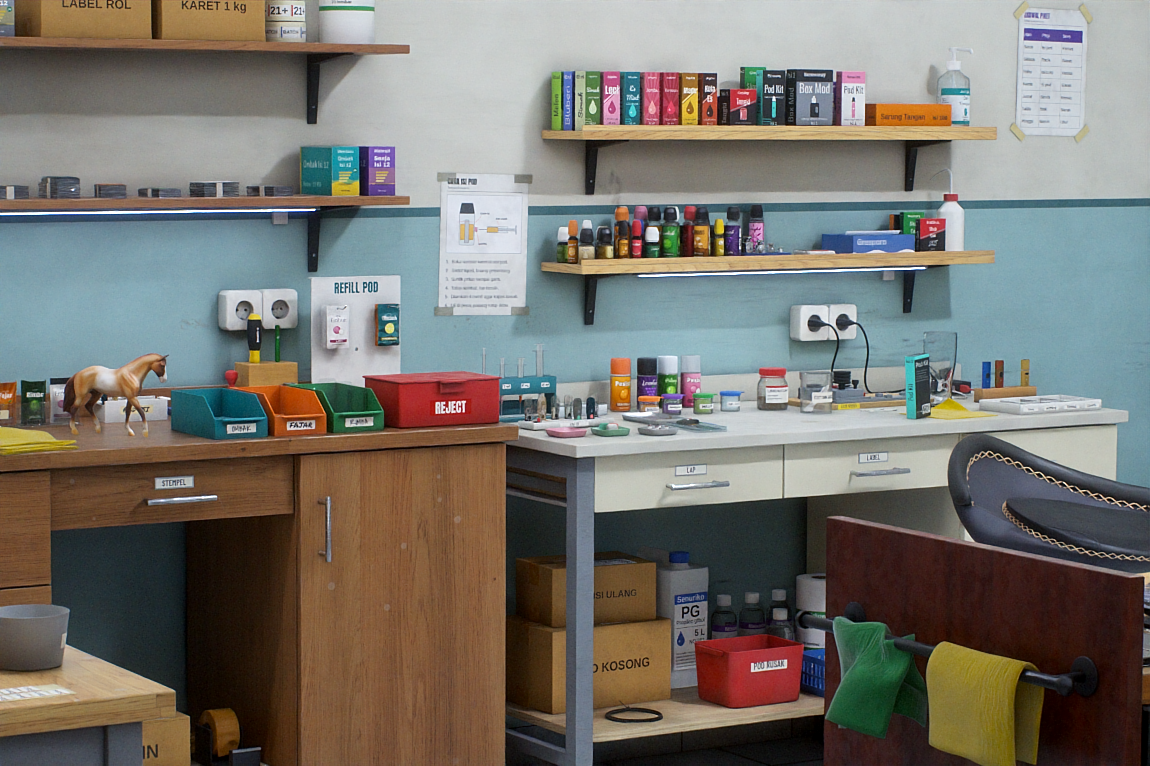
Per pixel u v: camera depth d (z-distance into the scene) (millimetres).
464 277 6140
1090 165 7006
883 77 6666
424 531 5526
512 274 6200
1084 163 6996
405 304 6074
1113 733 3468
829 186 6612
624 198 6332
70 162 5669
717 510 6524
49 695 3052
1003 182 6872
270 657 5522
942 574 3735
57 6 5445
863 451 6017
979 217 6843
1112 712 3468
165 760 5416
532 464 5820
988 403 6320
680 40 6374
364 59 5980
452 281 6126
